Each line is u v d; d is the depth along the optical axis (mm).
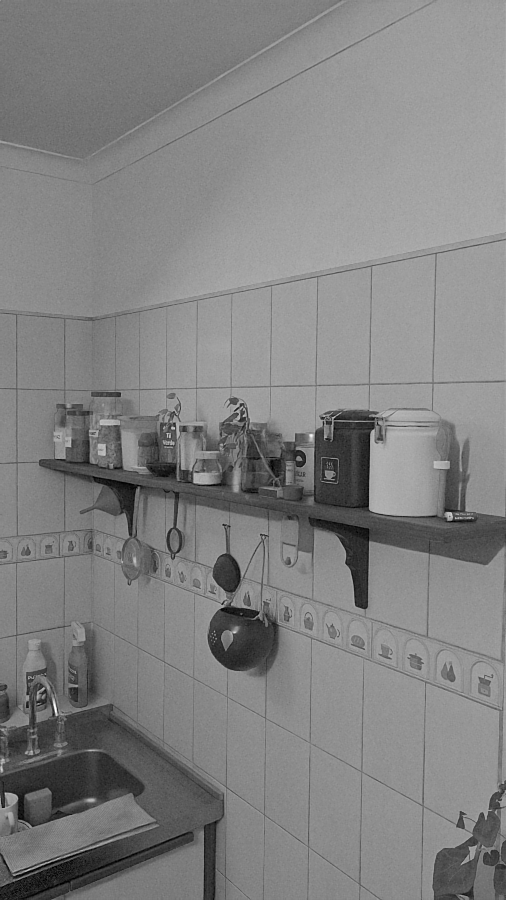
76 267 2363
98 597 2400
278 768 1671
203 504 1897
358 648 1463
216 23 1478
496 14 1193
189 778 1946
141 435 1856
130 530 2178
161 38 1541
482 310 1220
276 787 1678
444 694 1297
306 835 1599
